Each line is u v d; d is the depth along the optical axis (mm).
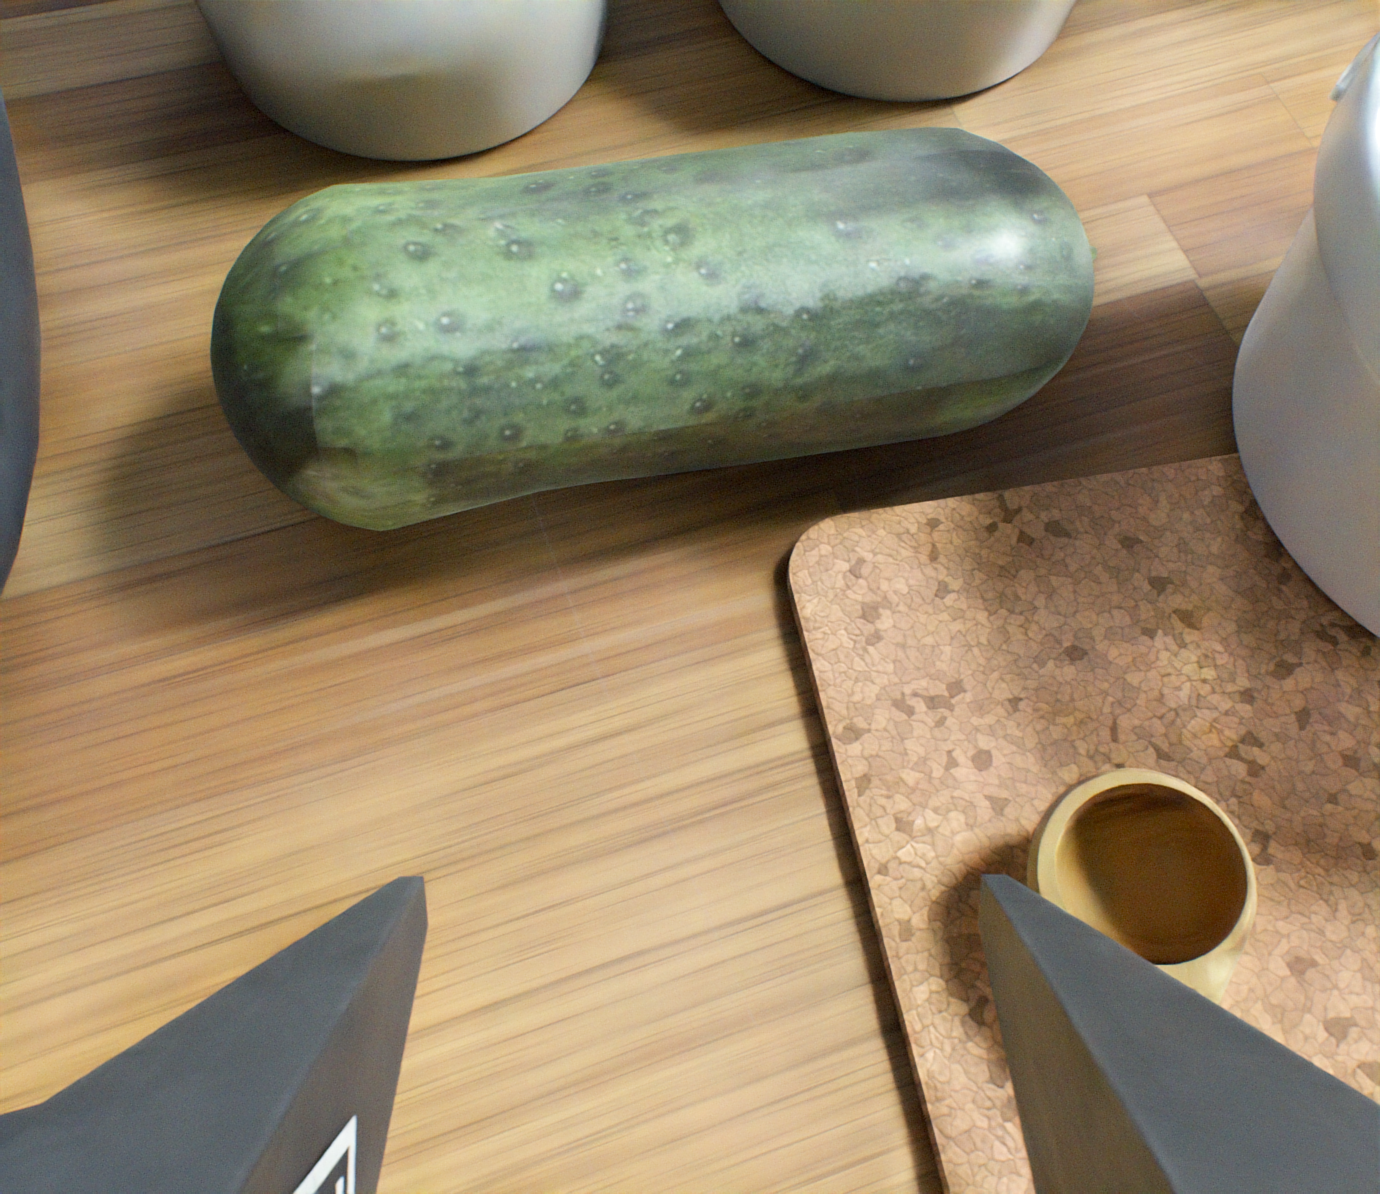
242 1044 98
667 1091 195
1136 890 202
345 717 218
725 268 196
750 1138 193
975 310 200
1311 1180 81
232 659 222
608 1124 193
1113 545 233
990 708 218
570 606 228
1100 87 286
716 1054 197
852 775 212
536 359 192
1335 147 194
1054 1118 106
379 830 210
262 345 192
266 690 220
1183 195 274
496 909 205
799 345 198
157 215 263
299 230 199
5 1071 194
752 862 210
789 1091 195
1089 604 227
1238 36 294
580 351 193
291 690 220
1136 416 250
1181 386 253
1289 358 214
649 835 211
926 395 208
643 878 208
